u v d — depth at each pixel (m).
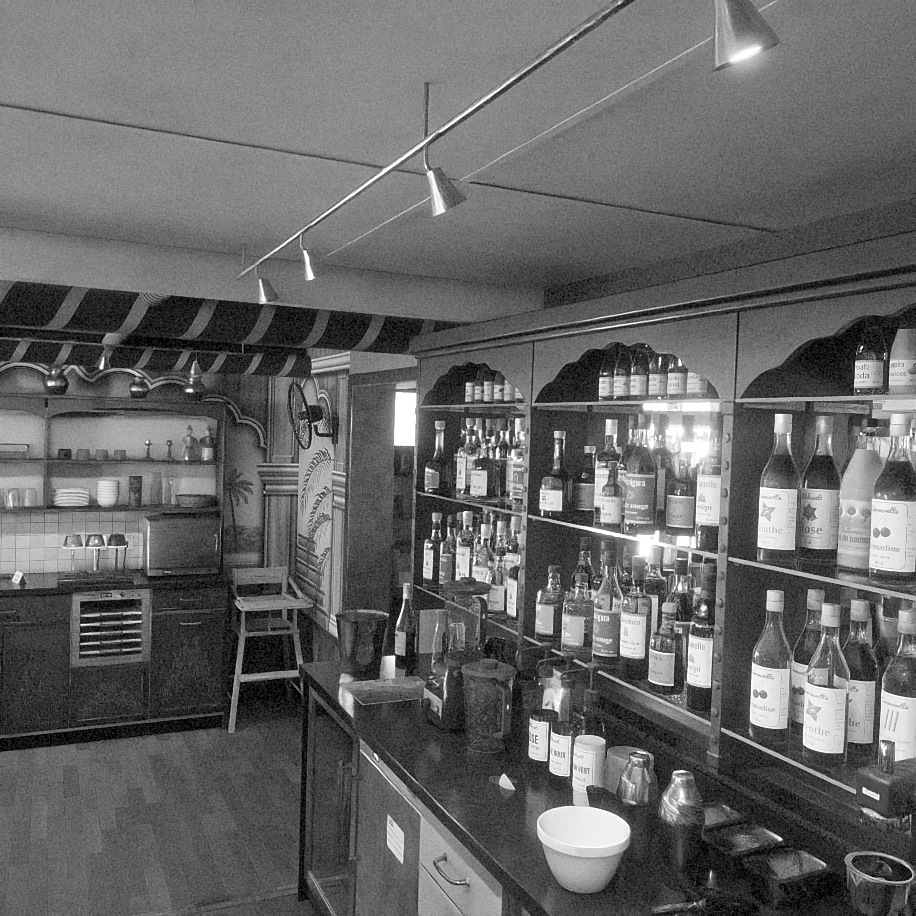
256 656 5.800
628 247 2.262
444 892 2.159
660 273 2.418
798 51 1.084
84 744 4.921
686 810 1.759
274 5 1.009
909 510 1.499
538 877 1.813
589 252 2.342
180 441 5.504
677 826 1.759
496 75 1.188
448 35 1.071
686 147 1.460
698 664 1.947
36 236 2.291
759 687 1.774
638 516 2.164
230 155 1.587
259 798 4.292
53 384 5.021
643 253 2.332
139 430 5.399
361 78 1.213
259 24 1.058
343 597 4.924
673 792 1.781
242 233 2.246
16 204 2.013
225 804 4.213
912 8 0.967
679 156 1.508
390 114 1.350
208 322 3.096
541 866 1.859
